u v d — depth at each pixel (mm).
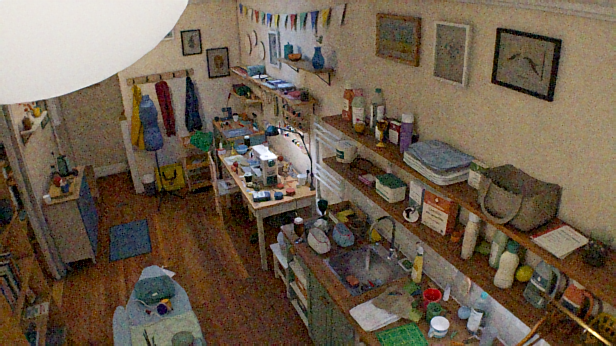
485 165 1680
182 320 2133
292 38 3625
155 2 222
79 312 3332
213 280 3791
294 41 3598
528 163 1577
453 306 2156
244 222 4747
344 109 2659
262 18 4207
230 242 4375
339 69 2946
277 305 3463
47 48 185
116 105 5774
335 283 2404
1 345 1758
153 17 231
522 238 1367
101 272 3887
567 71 1301
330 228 2959
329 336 2564
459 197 1672
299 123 3793
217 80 5383
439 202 1931
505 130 1662
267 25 4060
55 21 175
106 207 5159
